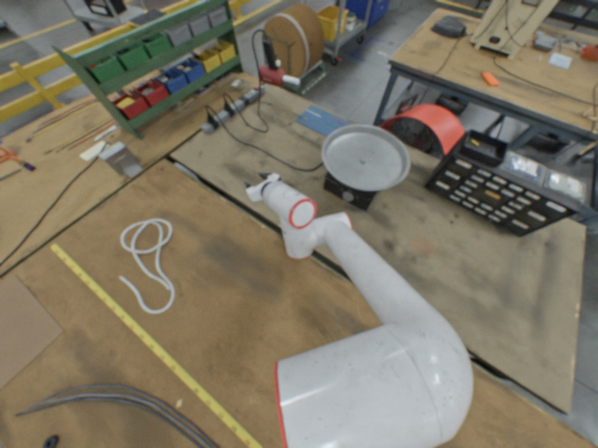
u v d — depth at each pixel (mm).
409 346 226
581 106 1484
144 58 917
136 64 906
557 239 875
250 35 3359
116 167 923
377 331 258
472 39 1780
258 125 1140
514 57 1764
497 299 760
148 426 584
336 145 864
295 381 213
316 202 927
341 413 191
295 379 214
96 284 749
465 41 1868
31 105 2277
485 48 1820
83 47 2367
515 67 1694
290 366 231
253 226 867
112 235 834
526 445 585
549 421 610
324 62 3058
